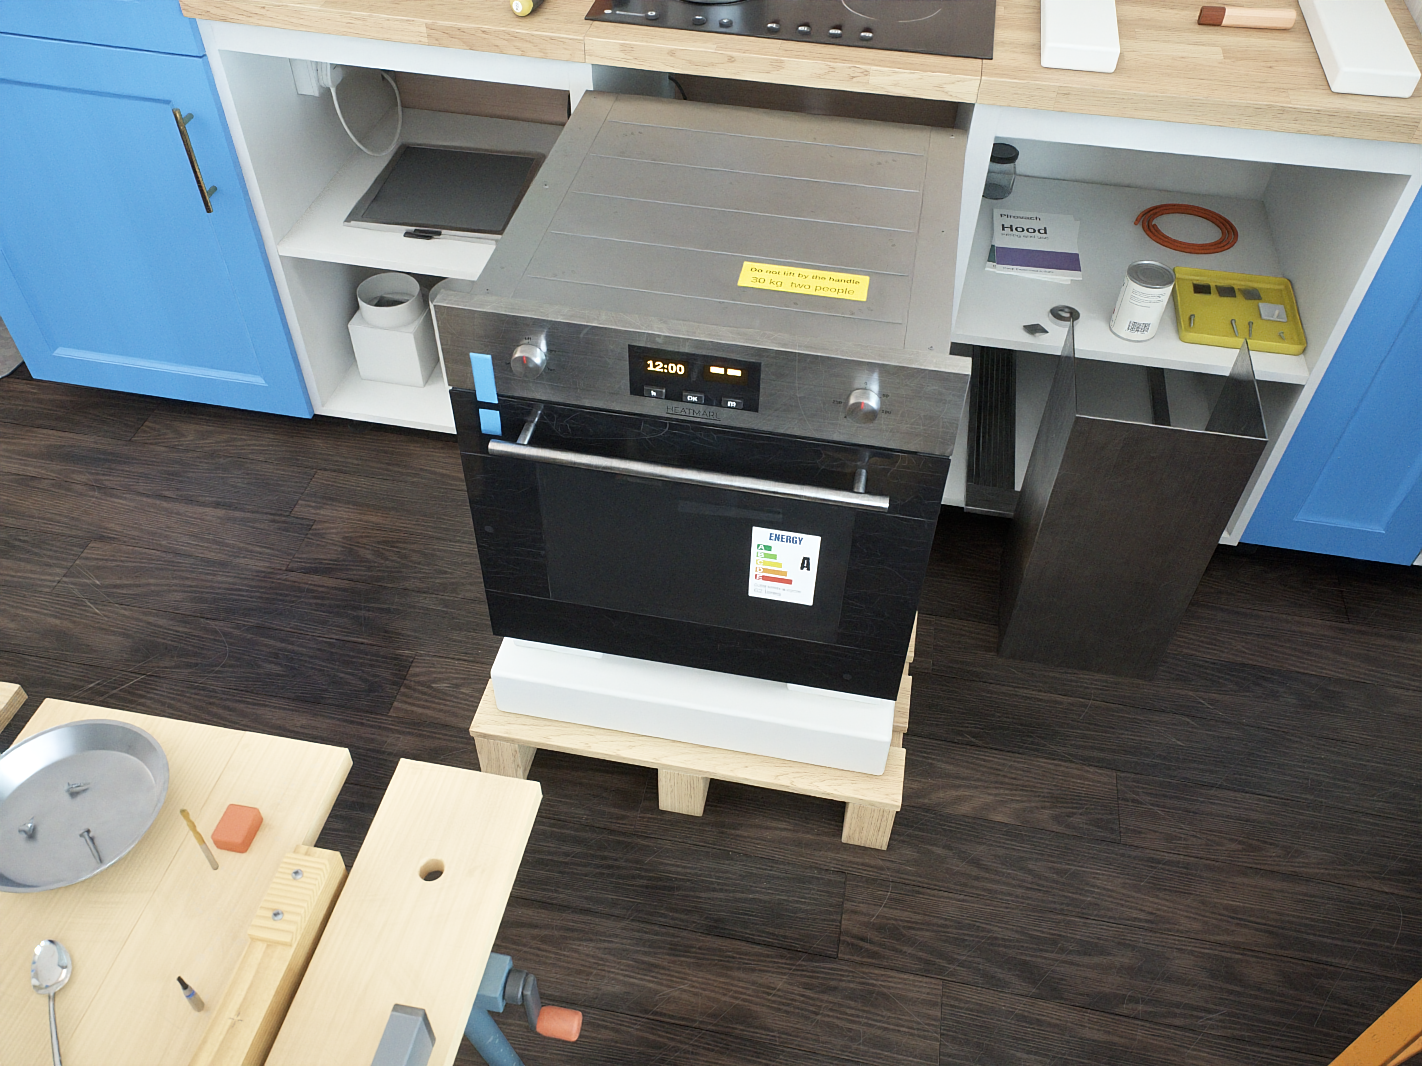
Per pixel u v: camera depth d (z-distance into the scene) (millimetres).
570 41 1685
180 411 2493
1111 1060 1600
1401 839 1843
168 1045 813
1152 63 1647
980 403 2398
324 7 1724
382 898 889
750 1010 1634
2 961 853
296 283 2184
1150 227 2179
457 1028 826
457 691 2001
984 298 2026
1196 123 1603
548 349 1317
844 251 1422
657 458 1405
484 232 2107
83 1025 822
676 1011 1631
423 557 2215
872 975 1672
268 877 900
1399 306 1785
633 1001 1640
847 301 1349
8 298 2279
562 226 1445
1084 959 1696
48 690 1989
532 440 1423
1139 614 1933
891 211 1487
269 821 933
